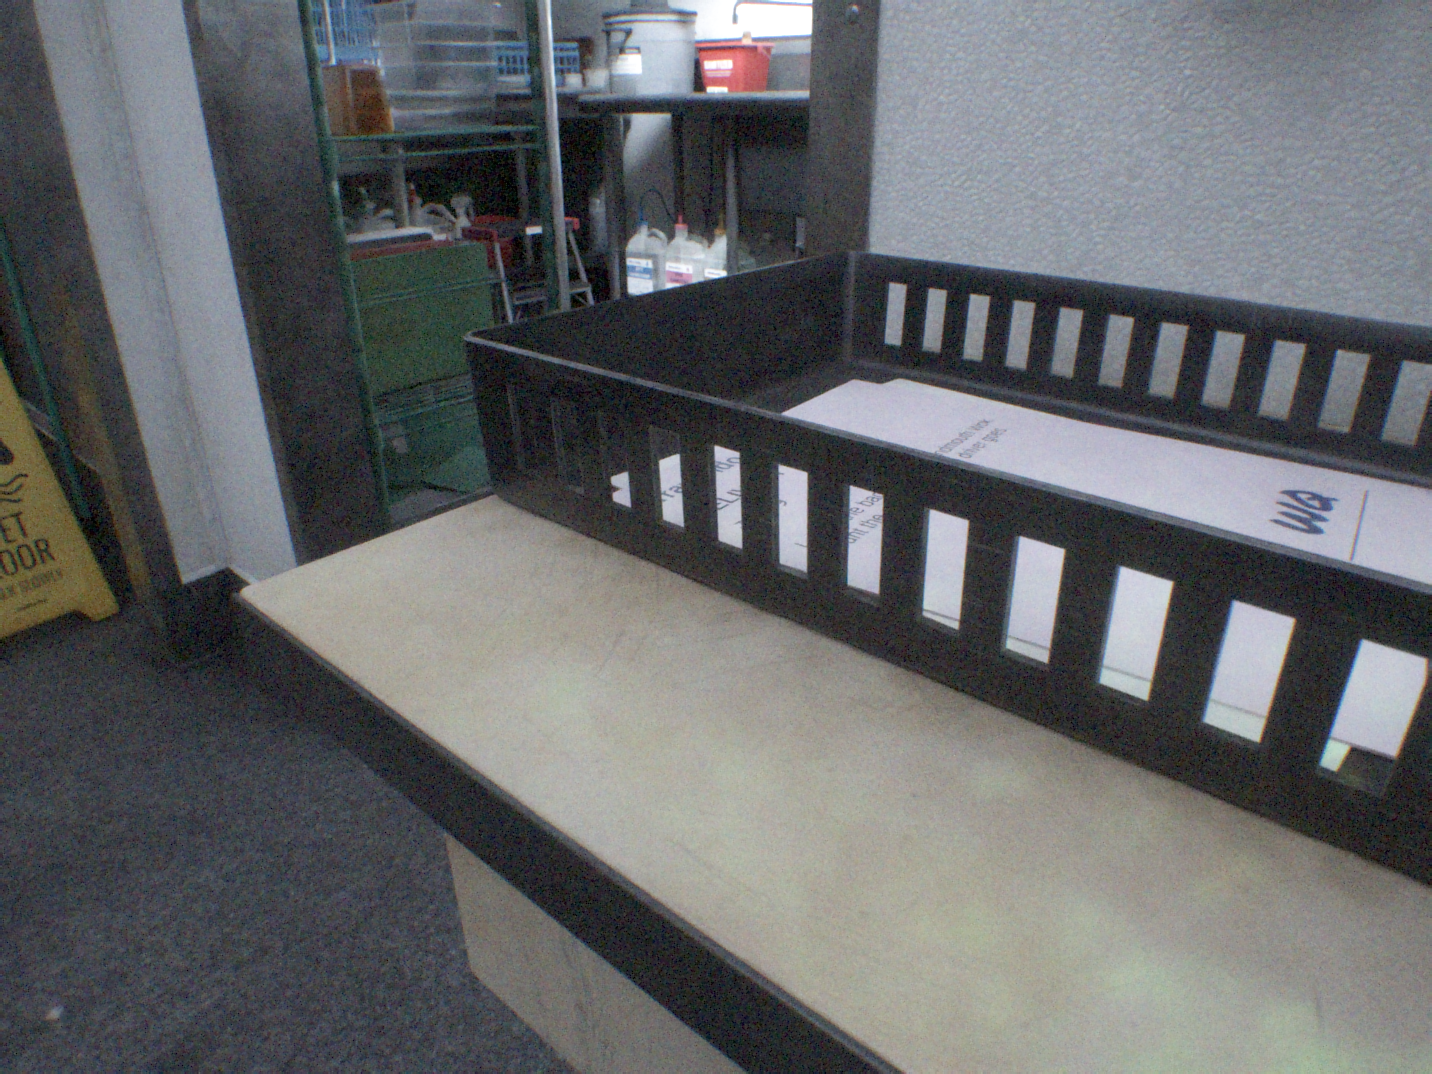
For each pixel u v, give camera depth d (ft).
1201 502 1.130
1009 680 0.766
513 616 0.940
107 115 4.338
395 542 1.098
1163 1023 0.517
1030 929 0.580
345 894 3.818
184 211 4.228
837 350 1.726
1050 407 1.493
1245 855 0.632
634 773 0.722
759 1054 0.582
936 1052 0.505
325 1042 3.198
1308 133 1.357
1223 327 1.305
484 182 14.277
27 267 6.434
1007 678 0.767
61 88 4.172
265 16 3.696
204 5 3.518
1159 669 0.672
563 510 1.110
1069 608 0.704
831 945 0.573
